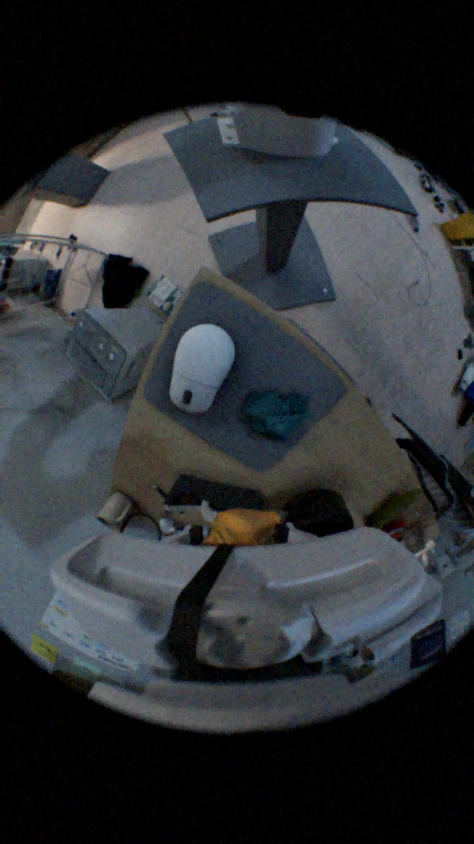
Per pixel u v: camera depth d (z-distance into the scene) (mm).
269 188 94
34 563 150
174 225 571
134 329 559
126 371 534
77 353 472
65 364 650
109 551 70
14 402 344
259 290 721
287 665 161
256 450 256
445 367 649
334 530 253
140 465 322
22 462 289
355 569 58
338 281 634
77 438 506
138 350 509
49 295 720
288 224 280
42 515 260
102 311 471
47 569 170
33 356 505
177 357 174
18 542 148
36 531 216
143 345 547
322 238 531
